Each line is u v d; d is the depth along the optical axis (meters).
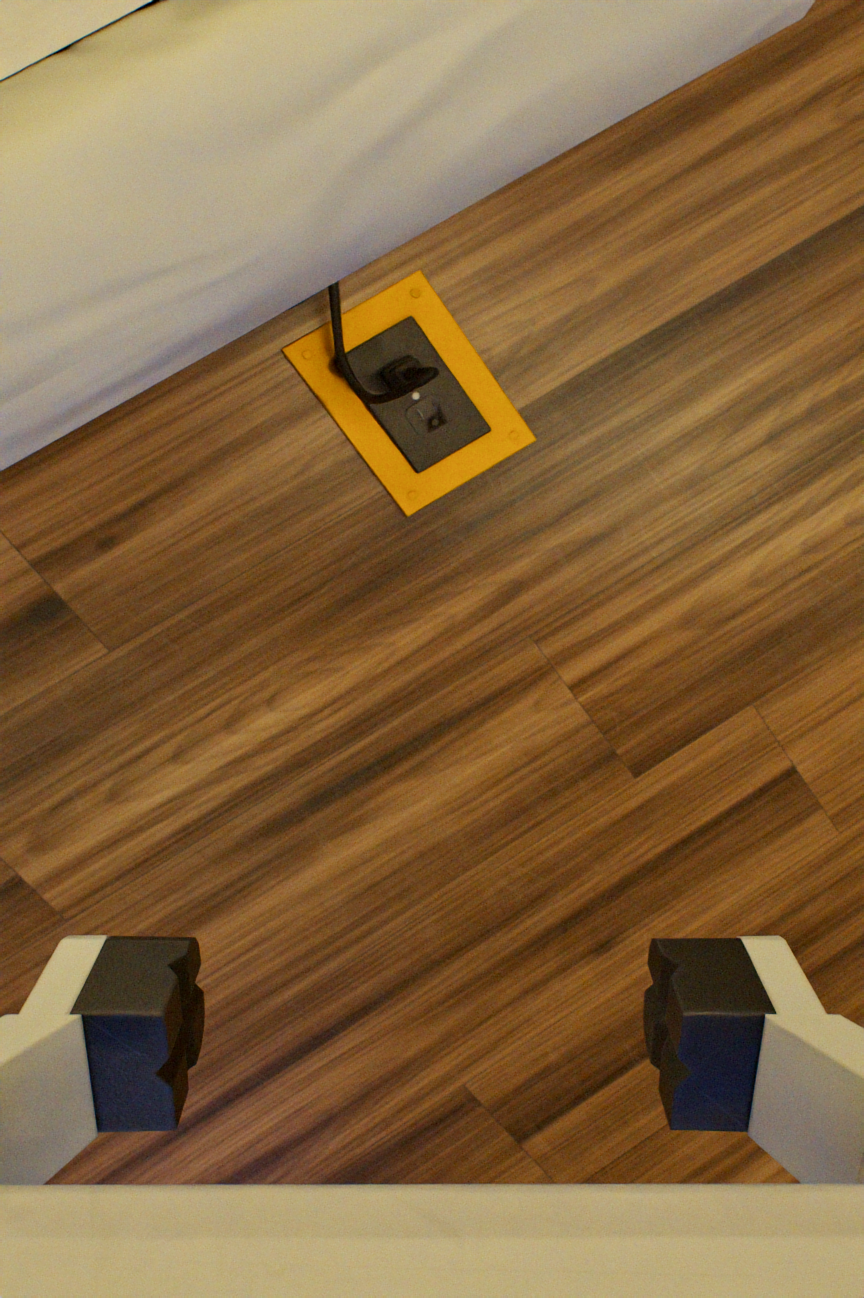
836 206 0.919
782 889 1.053
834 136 0.905
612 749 0.975
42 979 0.120
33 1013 0.114
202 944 0.918
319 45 0.221
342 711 0.905
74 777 0.862
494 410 0.880
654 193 0.878
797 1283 0.074
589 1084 1.046
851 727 1.033
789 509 0.968
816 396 0.951
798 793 1.034
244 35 0.217
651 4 0.247
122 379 0.261
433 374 0.741
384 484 0.871
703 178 0.885
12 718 0.841
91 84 0.212
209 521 0.846
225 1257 0.076
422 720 0.924
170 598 0.851
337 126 0.232
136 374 0.263
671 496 0.937
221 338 0.273
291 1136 0.978
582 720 0.962
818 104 0.896
